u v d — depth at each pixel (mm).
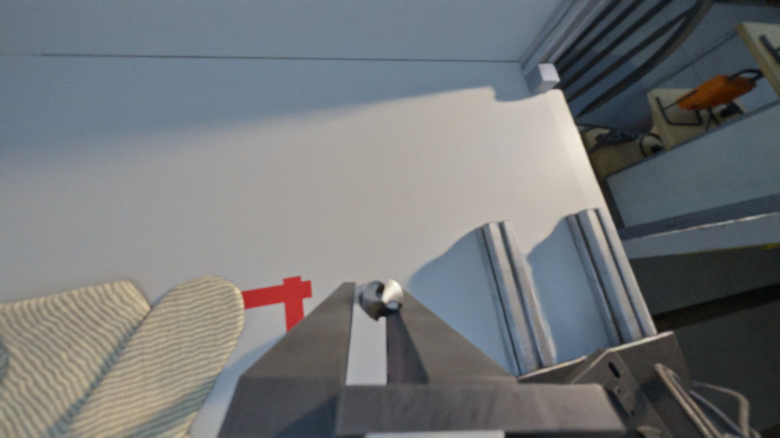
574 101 1033
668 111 1222
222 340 227
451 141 335
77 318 205
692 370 1298
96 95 269
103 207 242
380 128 321
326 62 333
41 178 240
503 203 323
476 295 284
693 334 1357
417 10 295
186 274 240
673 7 2216
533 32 352
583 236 316
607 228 304
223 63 306
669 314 1359
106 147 257
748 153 926
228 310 234
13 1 226
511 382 55
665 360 264
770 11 2520
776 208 876
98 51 278
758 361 1384
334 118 313
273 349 61
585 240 315
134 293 219
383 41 325
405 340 80
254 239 259
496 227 278
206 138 278
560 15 322
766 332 1446
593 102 923
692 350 1330
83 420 189
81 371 204
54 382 197
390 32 315
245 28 281
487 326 277
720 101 1124
